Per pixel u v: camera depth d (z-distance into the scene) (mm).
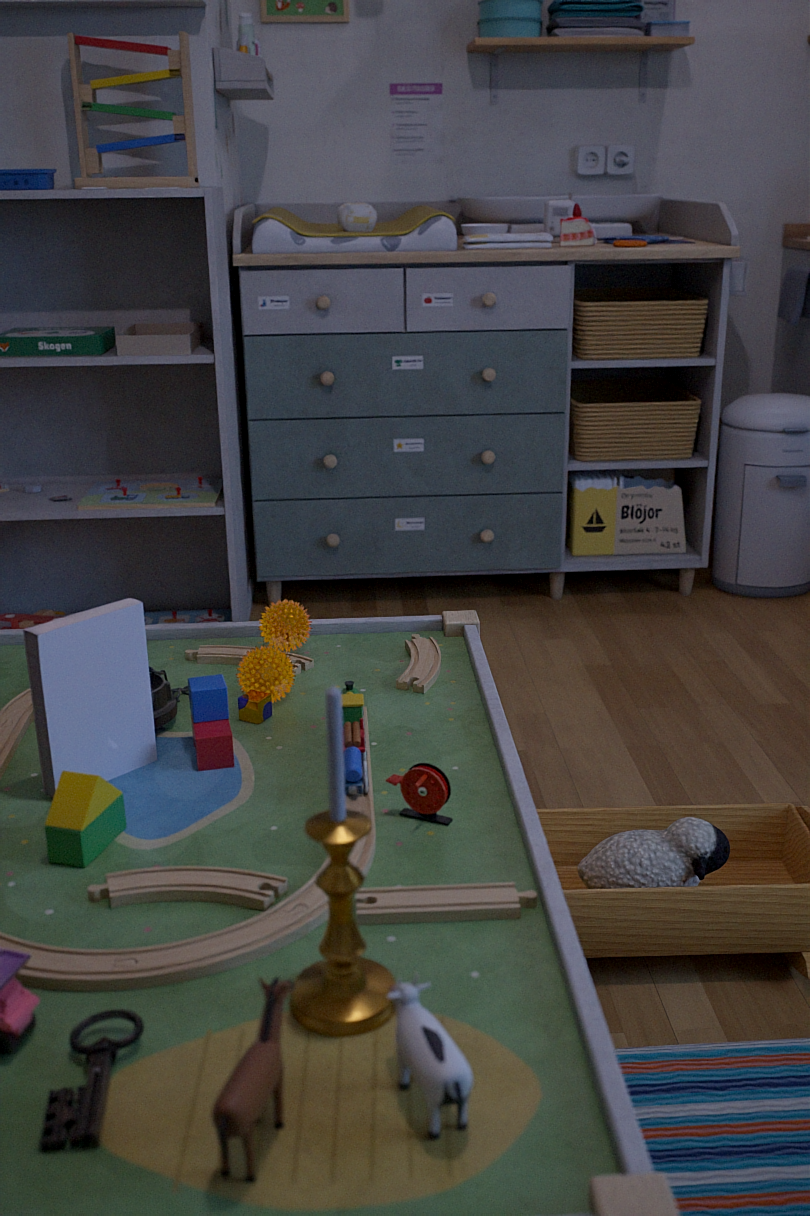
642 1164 779
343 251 2834
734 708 2570
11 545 2910
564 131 3440
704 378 3102
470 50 3289
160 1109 854
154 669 1612
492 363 2951
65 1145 818
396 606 3195
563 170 3476
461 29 3333
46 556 2925
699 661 2816
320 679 1574
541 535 3110
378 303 2884
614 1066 864
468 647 1646
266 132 3391
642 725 2497
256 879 1108
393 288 2875
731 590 3251
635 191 3509
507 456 3033
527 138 3441
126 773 1333
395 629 1730
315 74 3348
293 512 3048
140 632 1304
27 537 2906
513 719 2531
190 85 2526
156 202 2665
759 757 2356
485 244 2900
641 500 3152
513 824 1220
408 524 3077
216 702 1357
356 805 1236
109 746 1309
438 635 1717
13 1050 905
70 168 2652
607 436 3071
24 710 1464
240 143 3397
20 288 2709
